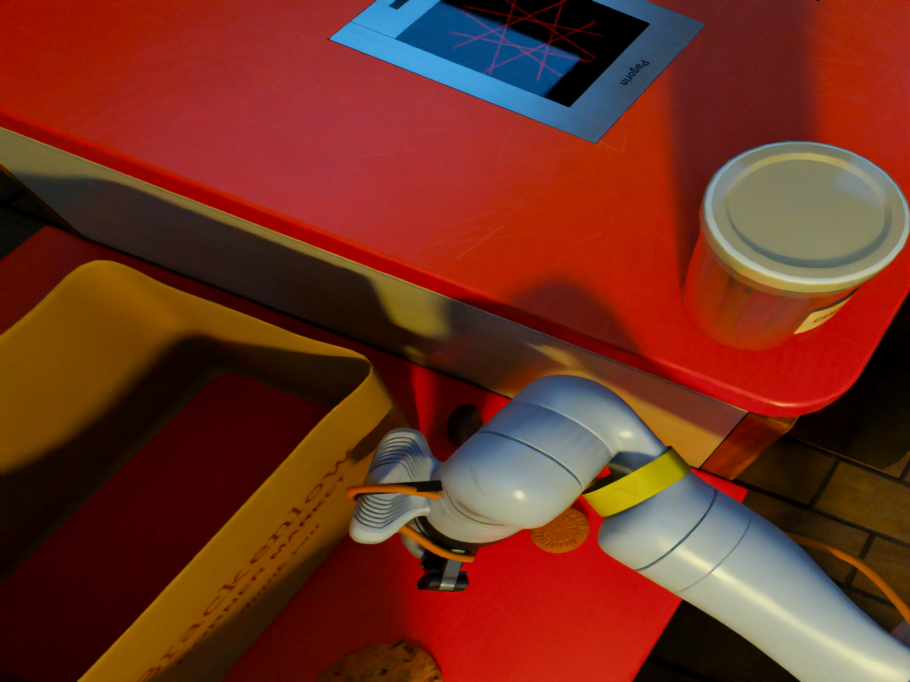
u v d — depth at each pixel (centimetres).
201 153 66.9
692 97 78.9
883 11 88.5
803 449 158.9
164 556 79.7
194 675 69.9
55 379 66.8
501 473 54.3
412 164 70.2
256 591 70.7
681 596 59.5
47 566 77.6
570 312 67.6
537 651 82.7
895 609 150.0
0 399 62.9
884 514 156.9
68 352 66.2
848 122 81.4
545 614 84.3
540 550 86.7
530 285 67.9
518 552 86.1
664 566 57.9
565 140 74.2
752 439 77.5
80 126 65.9
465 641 81.9
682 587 58.6
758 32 83.8
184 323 75.1
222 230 73.3
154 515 81.0
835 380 69.8
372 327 85.6
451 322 75.5
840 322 72.2
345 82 72.2
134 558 79.2
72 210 83.0
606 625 85.0
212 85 69.6
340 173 68.6
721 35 82.7
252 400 87.1
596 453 57.8
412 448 69.9
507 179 71.4
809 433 143.2
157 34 70.5
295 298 85.3
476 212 69.6
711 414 74.8
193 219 73.2
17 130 67.5
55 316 62.8
